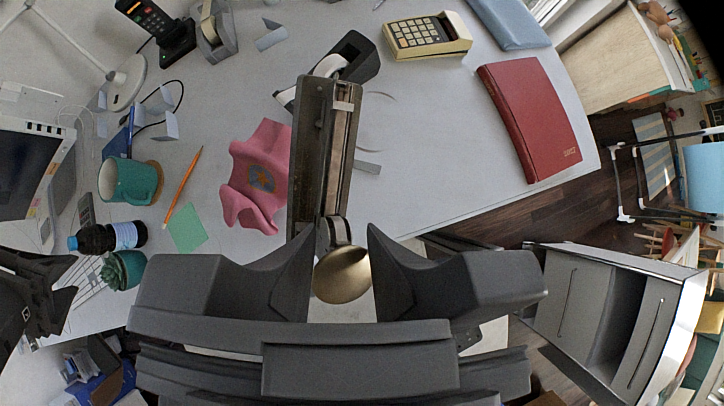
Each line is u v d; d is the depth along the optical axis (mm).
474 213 302
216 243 351
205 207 345
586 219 908
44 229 409
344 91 138
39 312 104
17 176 206
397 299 80
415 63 277
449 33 236
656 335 203
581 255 564
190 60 310
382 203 315
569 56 643
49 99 228
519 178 284
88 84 300
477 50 257
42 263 117
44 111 243
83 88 298
